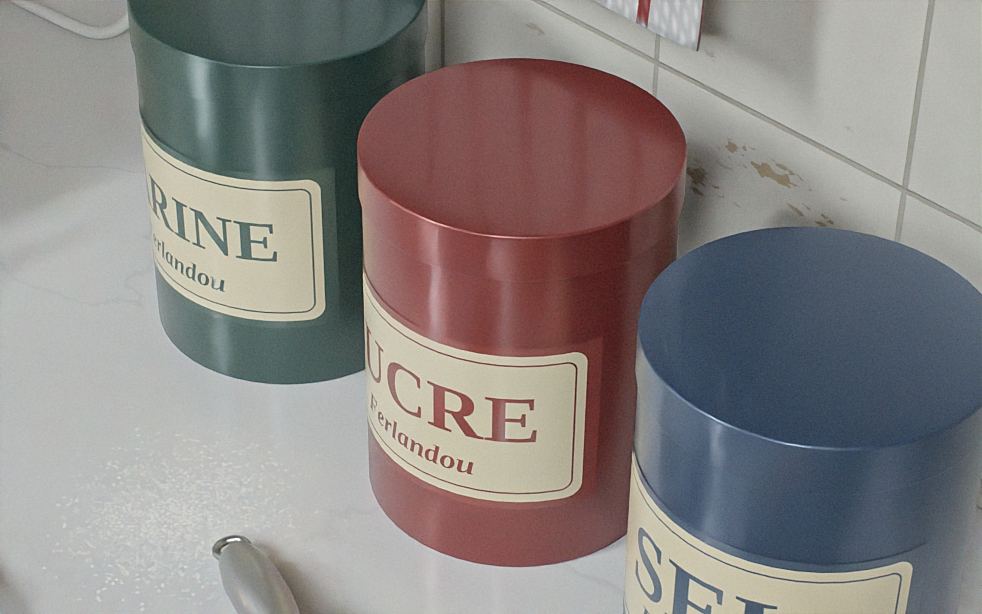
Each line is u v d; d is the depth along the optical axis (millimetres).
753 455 757
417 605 920
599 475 919
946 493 780
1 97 1209
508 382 879
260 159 954
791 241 836
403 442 922
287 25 951
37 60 1237
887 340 792
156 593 924
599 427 903
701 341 790
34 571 933
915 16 877
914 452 754
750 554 784
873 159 925
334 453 991
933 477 769
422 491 929
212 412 1012
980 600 925
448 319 869
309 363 1020
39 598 921
